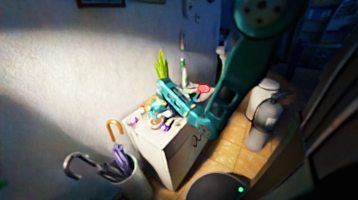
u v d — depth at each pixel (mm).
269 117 978
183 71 1043
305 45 2089
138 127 705
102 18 538
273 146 1253
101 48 579
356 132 121
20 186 417
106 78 645
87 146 643
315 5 2616
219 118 321
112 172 584
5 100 340
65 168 374
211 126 350
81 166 633
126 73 741
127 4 614
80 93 554
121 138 839
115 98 724
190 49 1280
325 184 144
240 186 773
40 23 363
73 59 491
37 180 459
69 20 434
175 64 1134
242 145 1330
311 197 154
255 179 477
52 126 479
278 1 127
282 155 302
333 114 160
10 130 364
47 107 450
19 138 388
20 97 369
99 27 541
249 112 1659
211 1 1304
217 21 1688
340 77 166
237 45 204
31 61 372
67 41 452
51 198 520
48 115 459
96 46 557
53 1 372
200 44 1436
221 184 805
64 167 374
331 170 135
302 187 168
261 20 150
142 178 764
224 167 1136
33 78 389
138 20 701
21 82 363
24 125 394
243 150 1272
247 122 1638
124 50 687
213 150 1321
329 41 2897
